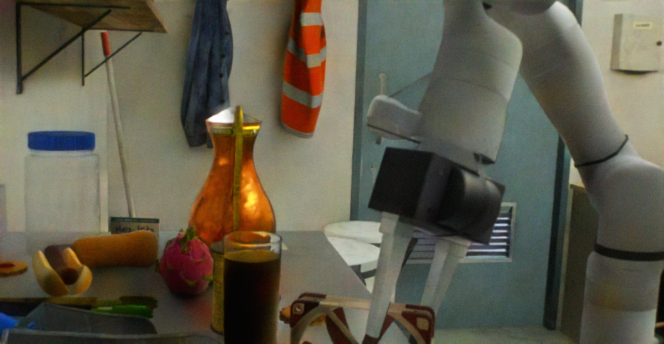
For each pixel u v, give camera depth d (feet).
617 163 2.923
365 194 10.754
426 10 10.508
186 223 10.133
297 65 9.798
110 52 8.972
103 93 9.317
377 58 10.477
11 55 4.626
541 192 11.303
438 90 1.906
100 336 2.049
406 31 10.499
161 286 3.332
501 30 1.896
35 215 5.391
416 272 11.101
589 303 3.001
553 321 11.473
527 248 11.404
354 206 10.545
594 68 2.857
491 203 1.849
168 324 2.834
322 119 10.279
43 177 5.668
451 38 1.930
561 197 11.166
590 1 10.790
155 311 2.982
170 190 10.021
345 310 3.089
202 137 9.812
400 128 1.907
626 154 3.036
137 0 4.486
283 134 10.205
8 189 4.595
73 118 7.042
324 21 10.074
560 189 11.171
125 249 3.541
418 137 2.044
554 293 11.399
